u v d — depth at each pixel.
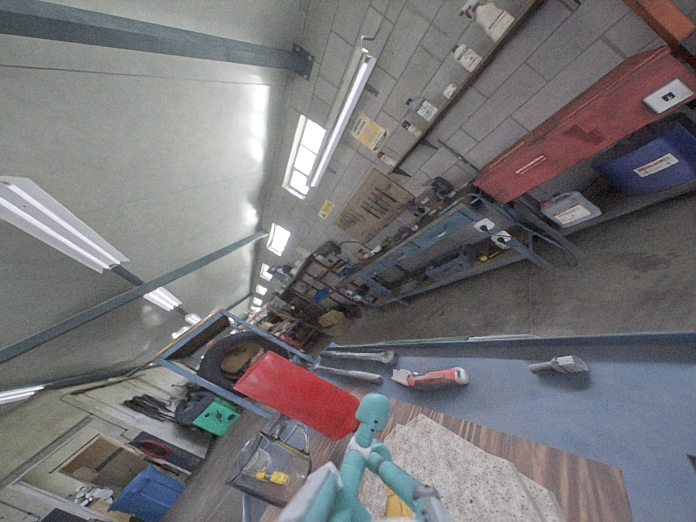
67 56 0.946
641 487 0.137
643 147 0.992
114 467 5.882
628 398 0.172
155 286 2.751
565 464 0.167
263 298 7.968
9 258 1.478
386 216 2.396
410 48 1.308
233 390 1.314
